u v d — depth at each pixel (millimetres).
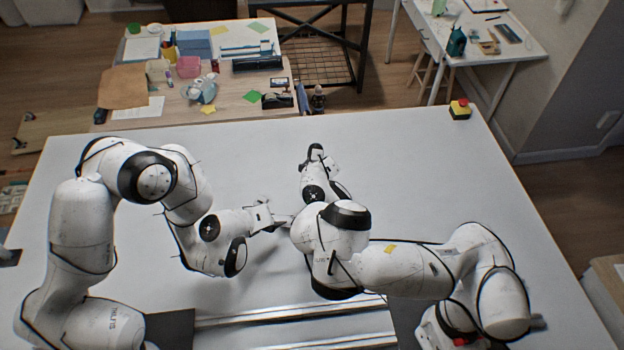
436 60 2340
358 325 1186
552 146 2590
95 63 3342
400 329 1143
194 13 3500
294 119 1744
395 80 3228
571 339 1166
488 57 2170
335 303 1197
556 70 2176
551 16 2170
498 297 807
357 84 3031
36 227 1391
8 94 3083
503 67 2638
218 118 1824
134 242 1356
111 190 764
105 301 816
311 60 3392
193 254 1077
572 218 2403
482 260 855
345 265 826
